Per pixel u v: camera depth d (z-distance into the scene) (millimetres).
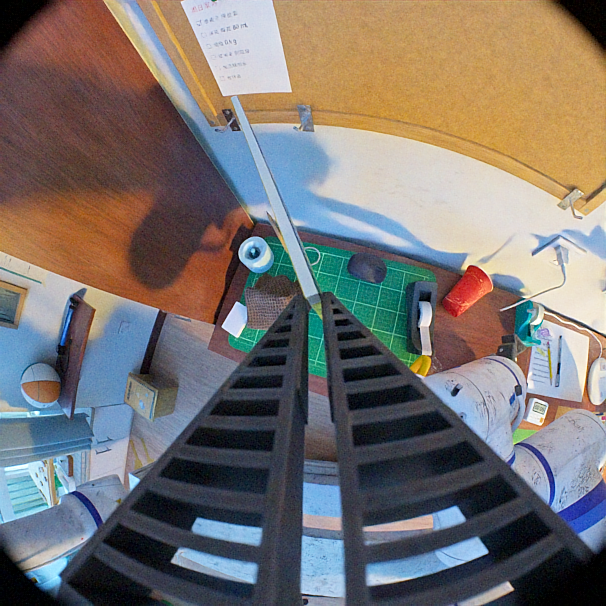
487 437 132
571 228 204
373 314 494
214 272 510
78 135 144
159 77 209
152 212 299
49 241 159
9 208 100
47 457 521
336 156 320
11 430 392
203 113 266
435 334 460
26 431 465
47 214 147
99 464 958
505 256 365
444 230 390
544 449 128
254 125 297
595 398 303
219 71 194
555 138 116
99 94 139
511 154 172
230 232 523
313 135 291
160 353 1424
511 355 255
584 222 177
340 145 295
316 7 104
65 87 96
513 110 124
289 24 126
